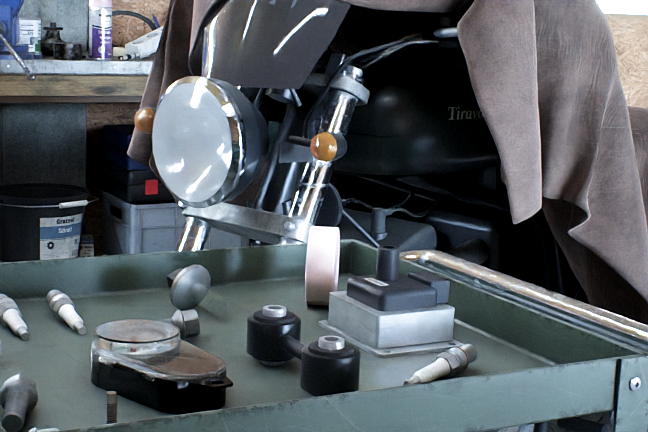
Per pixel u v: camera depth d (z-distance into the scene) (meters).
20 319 0.955
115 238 3.858
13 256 3.644
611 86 1.756
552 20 1.694
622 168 1.796
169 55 2.098
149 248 3.756
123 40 4.150
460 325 1.032
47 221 3.608
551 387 0.807
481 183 2.318
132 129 3.845
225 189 1.683
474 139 1.933
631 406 0.840
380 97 1.873
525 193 1.678
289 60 1.749
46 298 1.017
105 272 1.082
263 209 1.831
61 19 3.858
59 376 0.853
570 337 0.911
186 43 2.112
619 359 0.830
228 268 1.139
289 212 1.760
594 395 0.826
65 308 0.985
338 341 0.817
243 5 1.778
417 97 1.871
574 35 1.708
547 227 2.262
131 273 1.094
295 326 0.889
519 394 0.795
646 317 1.958
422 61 1.957
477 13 1.653
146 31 4.183
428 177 2.020
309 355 0.811
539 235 2.263
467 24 1.663
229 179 1.674
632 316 1.992
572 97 1.727
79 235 3.720
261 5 1.752
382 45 1.755
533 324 0.950
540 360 0.940
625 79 5.223
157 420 0.675
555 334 0.927
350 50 2.221
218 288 1.126
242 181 1.693
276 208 1.831
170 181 1.762
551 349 0.932
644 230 1.838
